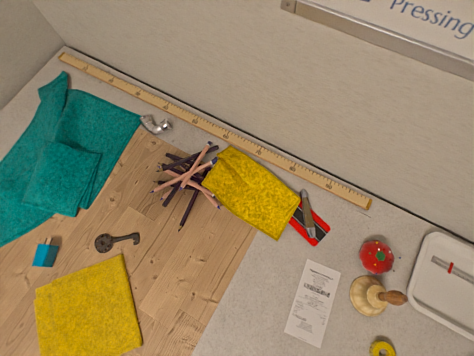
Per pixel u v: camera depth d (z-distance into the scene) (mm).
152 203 708
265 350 591
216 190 656
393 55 374
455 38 310
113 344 593
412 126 463
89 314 614
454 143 448
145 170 740
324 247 660
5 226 694
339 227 675
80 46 885
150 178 731
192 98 792
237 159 721
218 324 610
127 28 654
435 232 641
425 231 666
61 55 871
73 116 787
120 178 734
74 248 674
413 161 536
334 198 700
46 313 622
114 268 646
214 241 671
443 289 619
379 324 602
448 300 611
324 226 673
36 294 638
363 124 520
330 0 345
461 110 392
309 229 653
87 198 705
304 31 413
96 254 668
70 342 597
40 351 596
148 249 669
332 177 719
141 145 766
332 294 624
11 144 779
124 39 705
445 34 312
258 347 593
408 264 642
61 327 607
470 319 598
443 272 631
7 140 784
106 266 650
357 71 426
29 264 664
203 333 605
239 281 639
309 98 535
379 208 688
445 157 485
